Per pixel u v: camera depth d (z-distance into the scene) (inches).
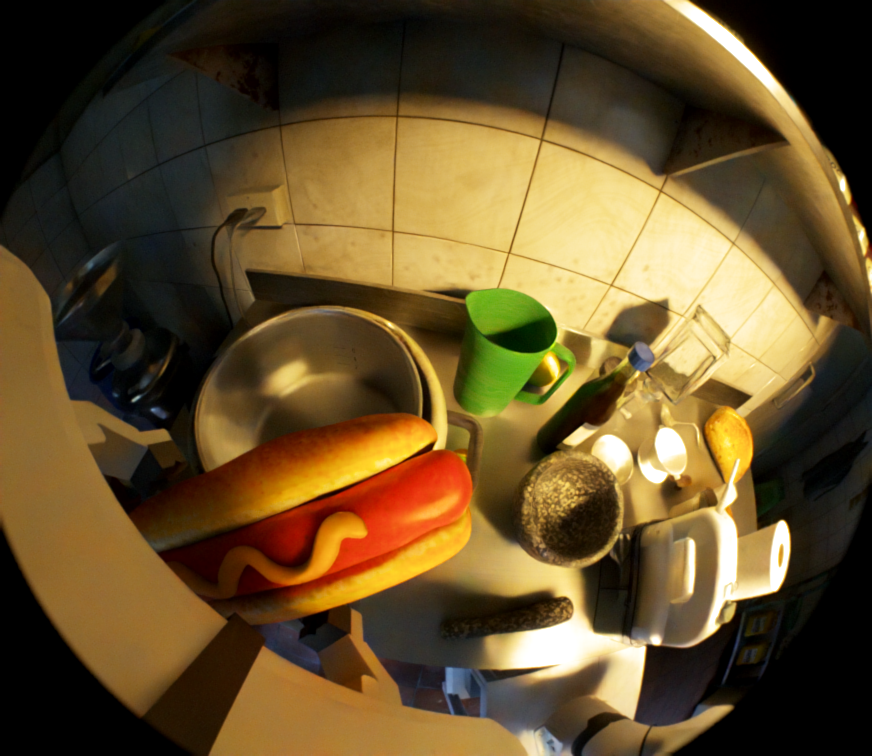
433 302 20.51
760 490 34.08
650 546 9.68
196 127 10.11
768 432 24.72
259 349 12.20
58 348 16.84
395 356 12.01
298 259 20.42
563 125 9.57
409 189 14.68
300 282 21.12
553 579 12.49
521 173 12.54
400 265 19.53
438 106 10.23
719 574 4.93
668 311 16.52
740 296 12.42
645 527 11.30
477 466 10.74
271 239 18.99
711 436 17.29
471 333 13.76
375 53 7.69
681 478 14.94
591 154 10.36
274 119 10.88
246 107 9.78
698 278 13.37
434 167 13.29
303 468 2.38
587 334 19.63
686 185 9.13
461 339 22.71
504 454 17.27
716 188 8.06
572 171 11.56
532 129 10.28
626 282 16.04
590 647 9.27
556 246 15.68
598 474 13.11
